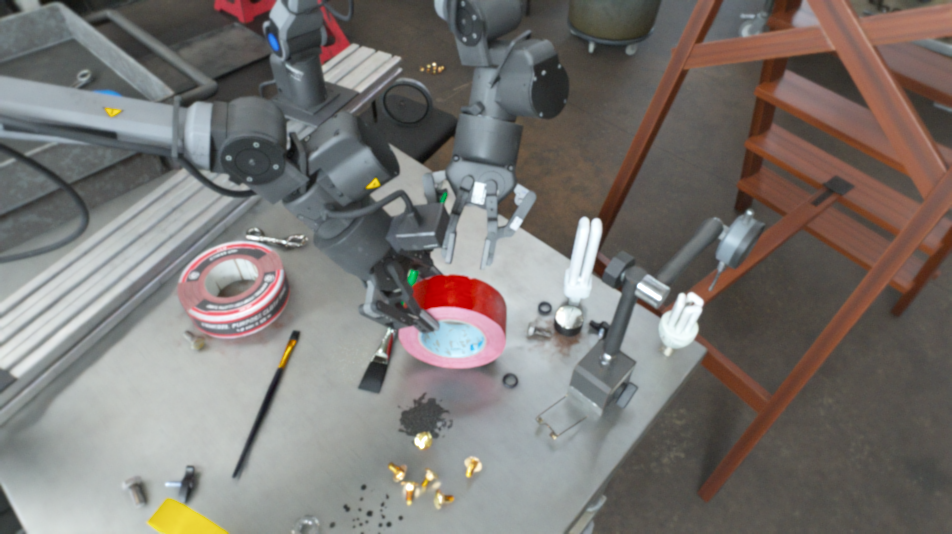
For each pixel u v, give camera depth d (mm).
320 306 792
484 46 585
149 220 839
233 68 2774
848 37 951
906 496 1491
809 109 1468
